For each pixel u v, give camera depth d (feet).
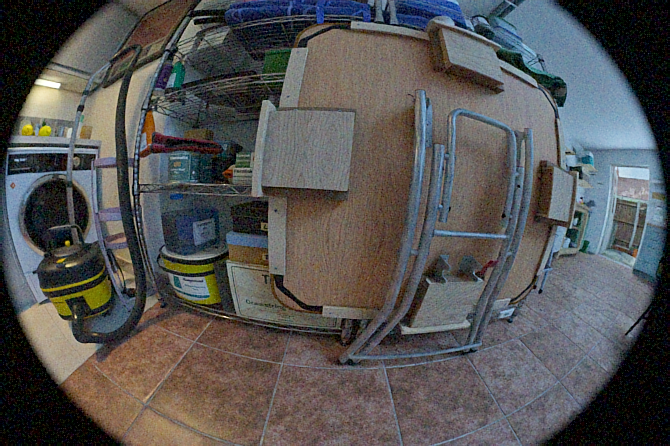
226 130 2.485
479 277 1.311
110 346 0.764
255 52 1.653
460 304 1.281
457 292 1.254
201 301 1.784
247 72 1.481
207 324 1.795
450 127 0.999
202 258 1.726
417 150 1.043
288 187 1.230
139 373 0.695
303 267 1.439
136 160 1.357
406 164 1.235
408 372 1.350
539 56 0.842
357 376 1.345
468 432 0.425
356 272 1.427
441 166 1.047
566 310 1.547
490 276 1.250
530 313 1.885
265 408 0.860
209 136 2.196
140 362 0.828
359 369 1.443
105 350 0.669
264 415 0.781
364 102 1.149
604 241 3.817
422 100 0.955
